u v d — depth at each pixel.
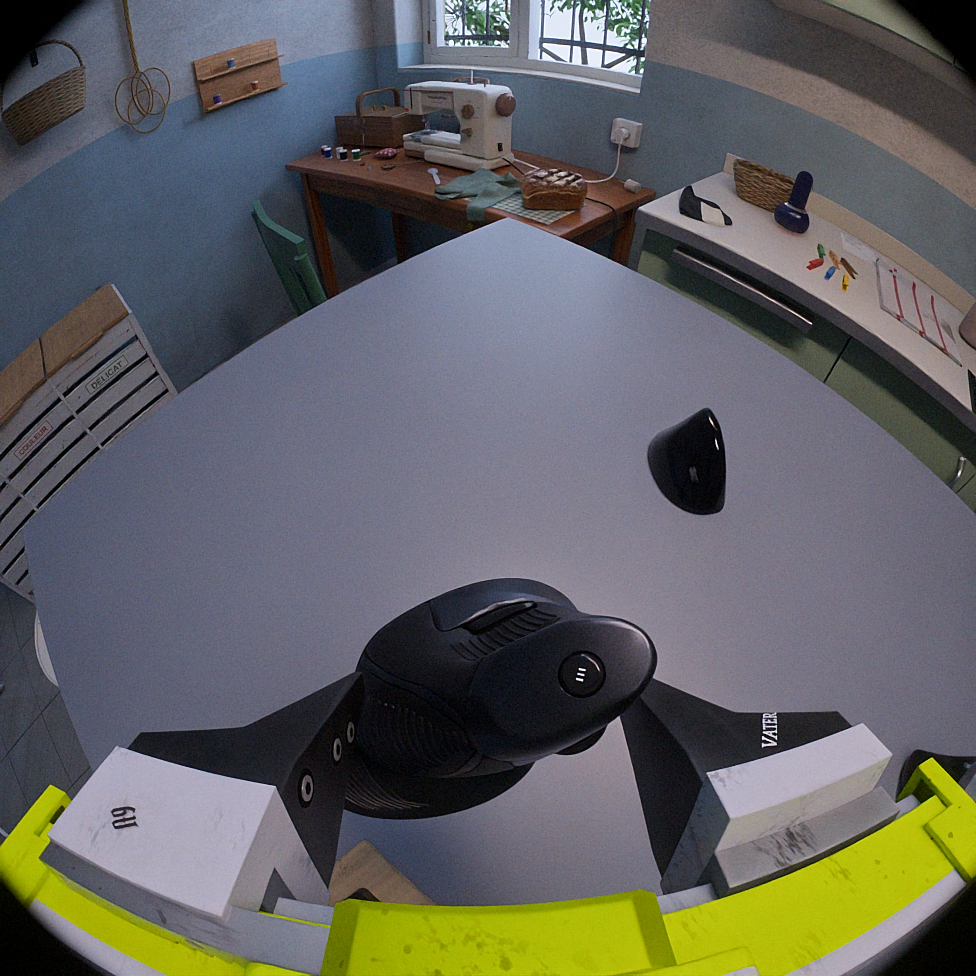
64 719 0.943
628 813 0.288
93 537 0.415
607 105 1.100
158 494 0.451
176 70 0.888
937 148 0.521
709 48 0.766
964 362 0.579
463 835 0.282
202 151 1.203
